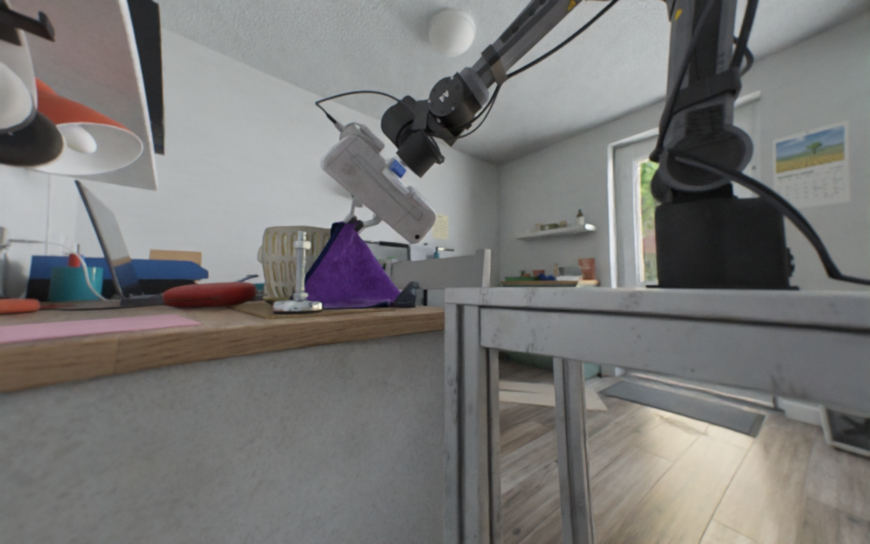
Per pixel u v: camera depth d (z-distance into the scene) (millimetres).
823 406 1762
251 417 314
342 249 508
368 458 389
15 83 380
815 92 2087
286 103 2362
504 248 3783
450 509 295
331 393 363
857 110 1982
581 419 523
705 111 306
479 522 276
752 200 299
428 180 3192
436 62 2138
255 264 2168
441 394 467
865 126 1959
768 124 2201
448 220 3340
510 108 2671
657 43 2039
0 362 229
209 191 2038
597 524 1088
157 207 1889
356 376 384
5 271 1021
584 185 3070
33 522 243
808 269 2042
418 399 440
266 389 323
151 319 369
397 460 414
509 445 1559
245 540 310
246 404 312
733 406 2198
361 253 538
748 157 292
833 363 168
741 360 184
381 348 407
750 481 1392
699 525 1126
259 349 312
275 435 326
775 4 1867
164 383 278
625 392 2347
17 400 238
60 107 530
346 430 373
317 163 2476
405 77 2287
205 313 455
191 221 1974
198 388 290
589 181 3035
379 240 2789
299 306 381
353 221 518
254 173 2198
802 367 172
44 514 245
